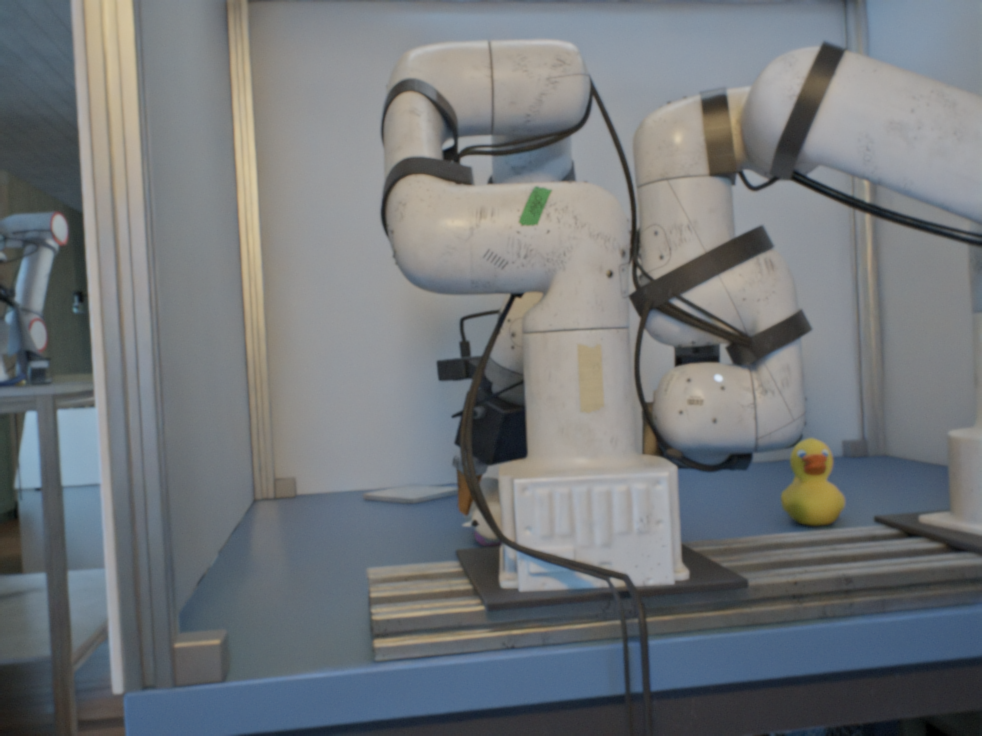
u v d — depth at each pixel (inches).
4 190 245.62
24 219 133.11
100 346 22.90
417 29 57.56
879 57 59.53
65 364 287.38
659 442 31.31
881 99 25.83
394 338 57.60
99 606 111.01
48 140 216.05
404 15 57.43
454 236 26.32
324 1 56.65
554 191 26.97
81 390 99.05
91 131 22.83
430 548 38.82
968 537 29.10
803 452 39.49
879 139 25.92
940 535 29.66
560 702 25.11
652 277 31.08
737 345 30.92
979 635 26.46
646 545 25.20
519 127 32.71
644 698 22.70
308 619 28.97
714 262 30.34
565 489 25.18
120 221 23.19
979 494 29.45
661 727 25.54
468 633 24.97
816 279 61.59
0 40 150.72
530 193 26.88
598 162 59.34
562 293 26.74
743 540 31.65
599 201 27.01
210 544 38.04
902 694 26.57
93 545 175.12
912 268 57.27
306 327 56.81
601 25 59.25
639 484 25.17
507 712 24.91
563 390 26.71
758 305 30.22
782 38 61.03
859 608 26.43
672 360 60.22
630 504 25.18
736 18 60.55
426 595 27.00
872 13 60.03
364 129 57.17
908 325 57.99
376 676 23.99
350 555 38.23
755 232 30.72
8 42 151.81
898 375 59.33
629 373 27.52
